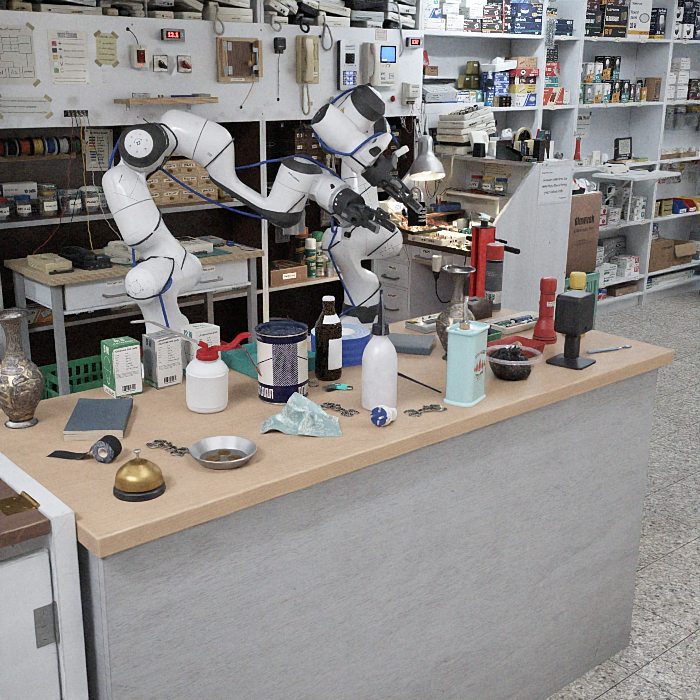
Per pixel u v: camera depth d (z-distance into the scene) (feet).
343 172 9.535
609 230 21.315
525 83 17.320
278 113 13.854
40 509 4.850
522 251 14.570
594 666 8.459
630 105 19.427
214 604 5.403
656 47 20.077
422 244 14.706
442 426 6.207
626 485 8.114
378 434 6.037
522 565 7.359
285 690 5.945
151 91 12.477
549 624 7.811
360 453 5.761
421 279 15.324
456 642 7.020
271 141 14.824
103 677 5.129
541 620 7.717
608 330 19.390
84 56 11.790
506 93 17.195
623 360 7.628
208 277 12.112
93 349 13.642
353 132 7.729
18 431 6.042
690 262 22.599
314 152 14.825
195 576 5.266
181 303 13.512
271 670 5.824
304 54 13.784
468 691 7.265
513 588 7.350
